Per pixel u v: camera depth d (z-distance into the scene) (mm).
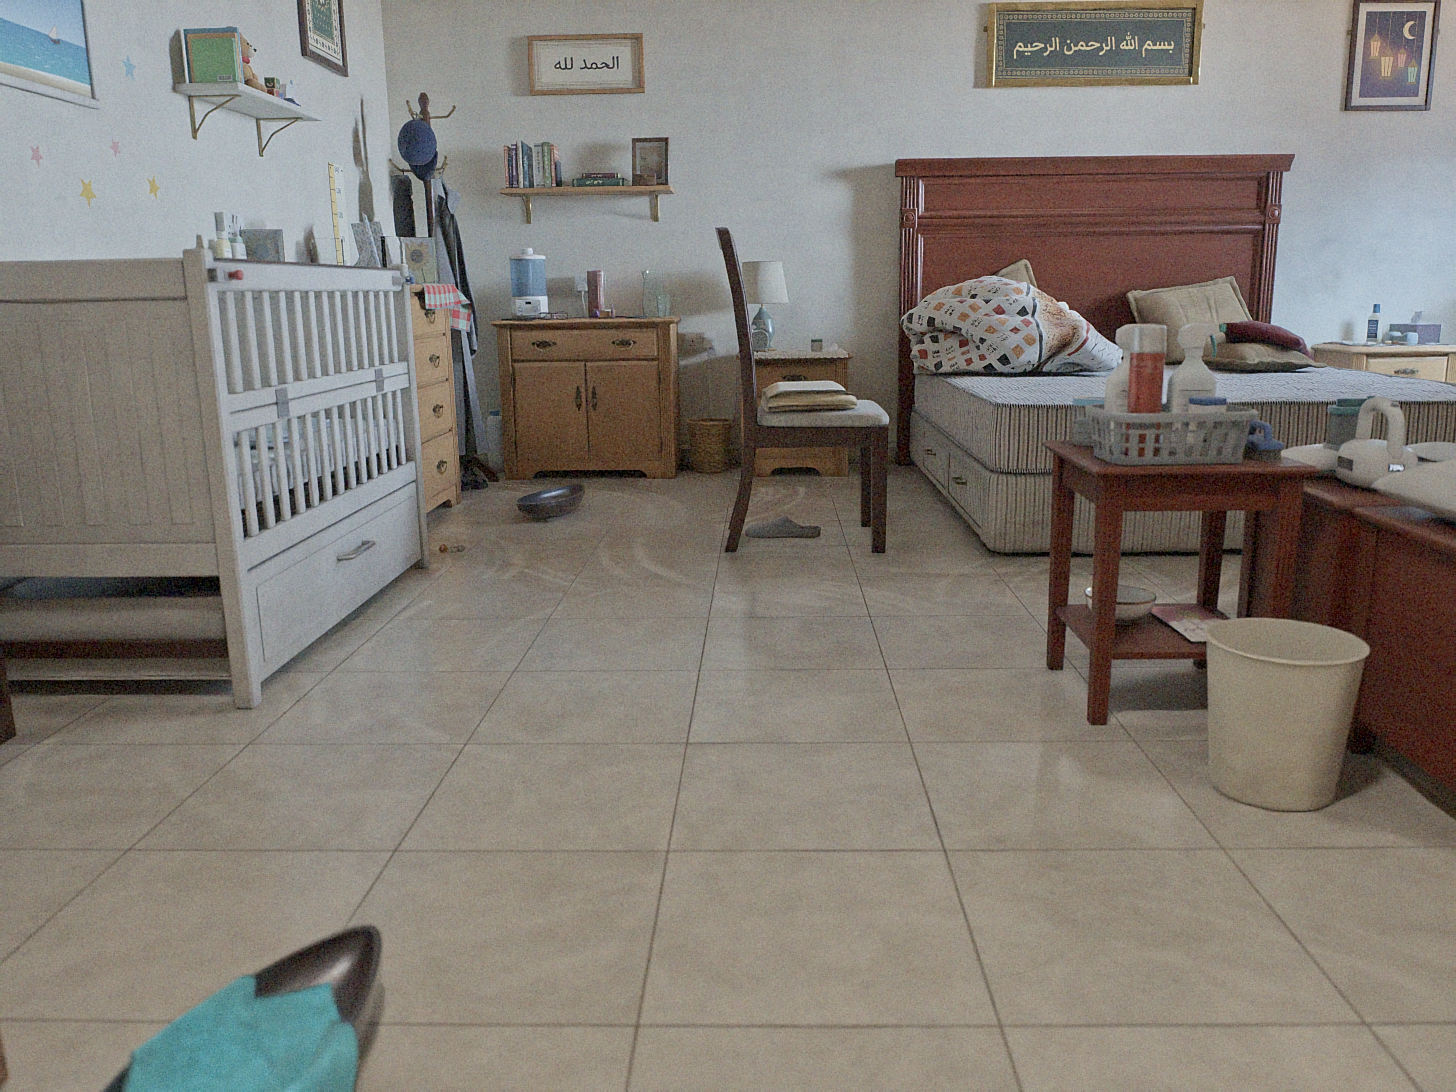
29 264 2194
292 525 2603
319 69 4511
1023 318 4570
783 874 1676
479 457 5677
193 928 1549
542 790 1973
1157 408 2117
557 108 5323
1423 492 1856
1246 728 1838
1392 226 5350
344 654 2741
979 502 3703
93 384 2251
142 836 1818
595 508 4568
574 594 3262
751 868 1695
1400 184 5308
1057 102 5266
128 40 3143
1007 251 5366
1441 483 1826
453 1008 1369
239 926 1553
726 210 5407
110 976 1439
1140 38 5185
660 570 3530
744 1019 1341
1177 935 1500
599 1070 1256
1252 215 5285
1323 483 2249
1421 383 4057
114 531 2316
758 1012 1354
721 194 5391
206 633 2413
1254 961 1438
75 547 2317
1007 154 5322
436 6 5237
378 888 1651
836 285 5471
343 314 3439
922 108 5286
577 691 2464
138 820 1875
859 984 1406
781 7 5204
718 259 5457
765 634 2855
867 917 1557
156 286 2198
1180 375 2191
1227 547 3583
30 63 2699
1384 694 1957
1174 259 5356
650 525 4217
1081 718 2266
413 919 1567
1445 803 1866
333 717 2329
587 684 2507
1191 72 5212
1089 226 5315
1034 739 2165
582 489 4604
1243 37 5185
